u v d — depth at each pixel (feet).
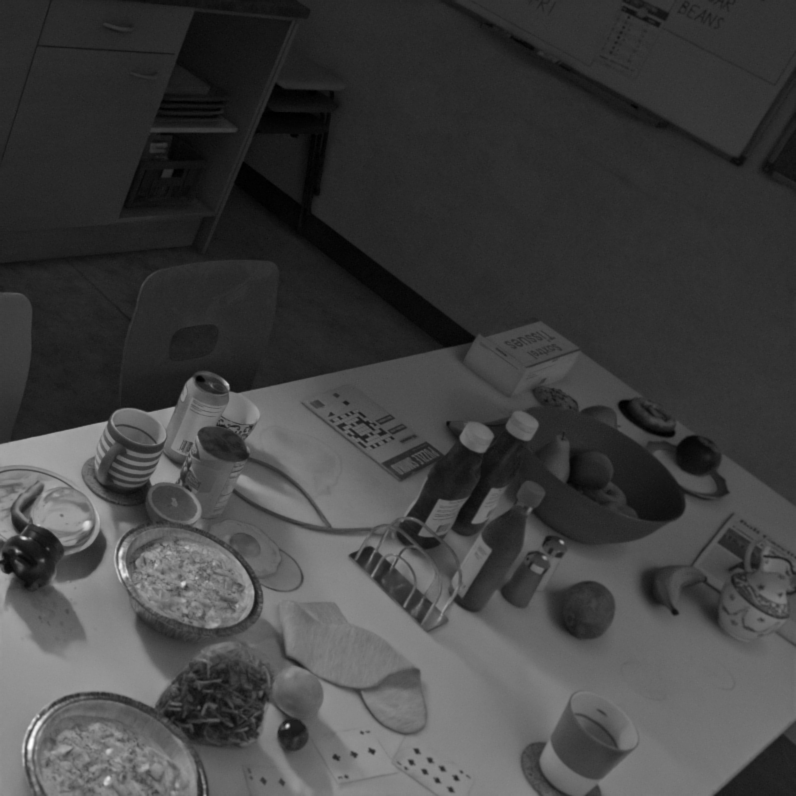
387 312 13.846
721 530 6.878
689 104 11.329
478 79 12.952
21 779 3.914
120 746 4.021
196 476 5.314
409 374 7.273
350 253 14.388
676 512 6.194
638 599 6.023
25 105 10.582
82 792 3.810
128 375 6.996
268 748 4.379
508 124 12.744
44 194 11.375
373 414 6.679
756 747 5.333
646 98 11.618
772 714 5.581
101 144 11.470
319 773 4.359
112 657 4.502
